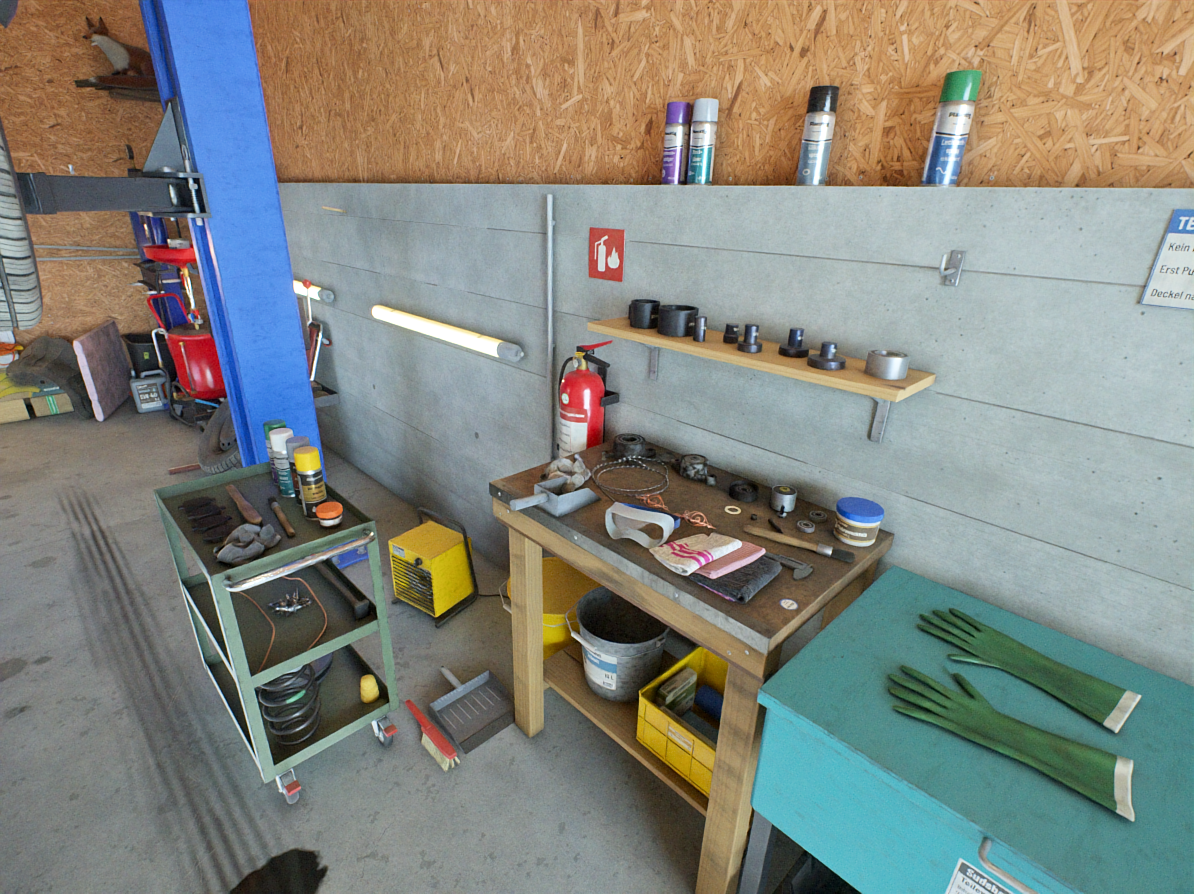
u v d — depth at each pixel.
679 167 1.648
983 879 0.815
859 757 0.896
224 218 2.211
